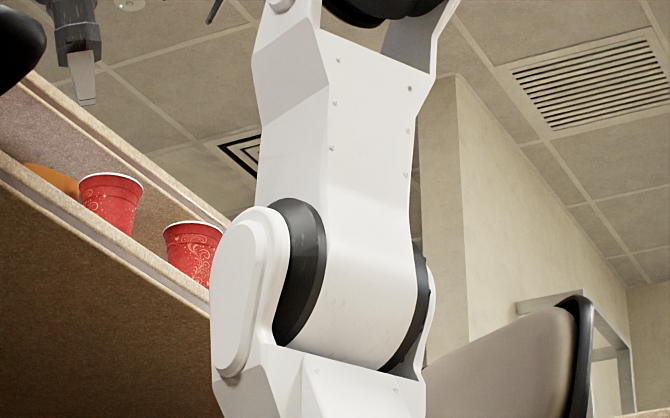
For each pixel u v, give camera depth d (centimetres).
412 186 558.1
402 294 121.7
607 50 506.8
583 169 545.4
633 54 468.0
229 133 517.6
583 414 173.9
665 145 527.6
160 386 187.3
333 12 133.5
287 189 125.7
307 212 119.8
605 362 590.1
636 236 602.4
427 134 475.2
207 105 499.6
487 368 192.1
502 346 191.3
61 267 151.1
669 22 451.2
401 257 123.2
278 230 117.6
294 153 126.5
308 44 126.2
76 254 147.9
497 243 483.1
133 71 478.2
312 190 122.2
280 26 129.4
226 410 118.2
